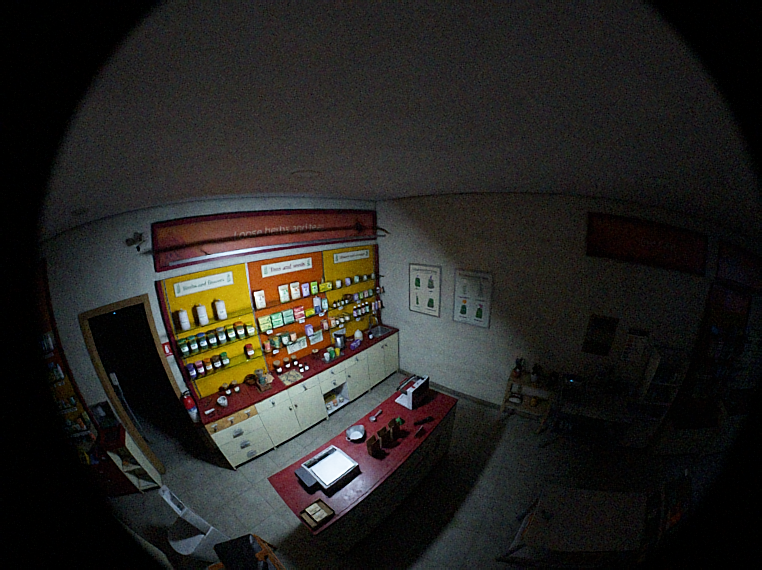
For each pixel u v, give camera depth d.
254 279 2.263
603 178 1.129
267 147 0.880
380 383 3.746
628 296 1.717
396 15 0.237
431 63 0.410
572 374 2.237
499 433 2.493
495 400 2.975
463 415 2.926
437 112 0.702
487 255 2.731
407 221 3.359
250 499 1.311
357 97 0.581
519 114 0.628
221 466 1.582
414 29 0.282
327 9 0.196
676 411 1.039
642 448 1.264
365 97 0.585
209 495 1.099
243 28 0.169
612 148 0.647
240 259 2.116
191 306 1.674
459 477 1.913
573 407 1.818
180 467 1.225
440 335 3.381
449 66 0.417
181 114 0.349
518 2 0.150
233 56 0.240
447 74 0.456
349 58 0.375
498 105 0.595
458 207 2.836
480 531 1.193
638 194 1.196
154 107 0.231
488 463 2.048
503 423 2.660
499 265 2.659
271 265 2.410
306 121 0.703
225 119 0.507
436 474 1.987
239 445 1.711
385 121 0.785
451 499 1.636
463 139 0.965
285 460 2.005
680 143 0.283
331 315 3.235
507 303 2.677
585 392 1.903
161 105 0.247
